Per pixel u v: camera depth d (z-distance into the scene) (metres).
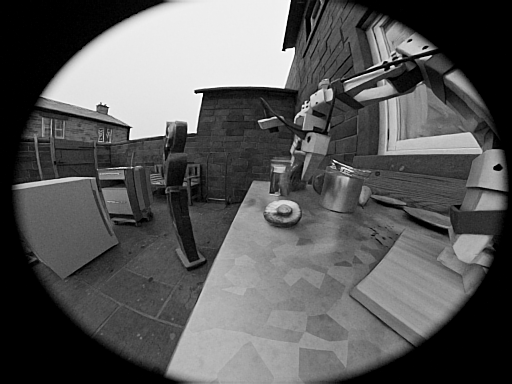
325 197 0.234
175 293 0.498
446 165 0.151
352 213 0.208
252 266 0.083
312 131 0.164
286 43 1.487
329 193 0.224
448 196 0.143
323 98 0.129
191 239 0.737
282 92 1.763
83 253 0.417
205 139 2.197
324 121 0.176
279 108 1.998
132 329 0.199
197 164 2.263
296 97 1.831
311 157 0.186
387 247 0.095
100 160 1.972
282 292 0.059
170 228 1.271
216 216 1.789
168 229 1.241
